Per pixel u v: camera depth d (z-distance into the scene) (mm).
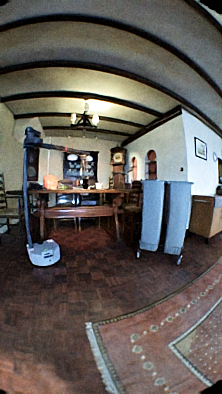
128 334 408
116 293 782
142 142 2822
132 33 404
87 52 712
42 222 1511
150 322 473
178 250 1080
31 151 3092
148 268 1085
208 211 1385
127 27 337
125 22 293
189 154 1639
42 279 866
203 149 1746
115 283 902
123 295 756
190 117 1626
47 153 3250
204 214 1454
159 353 235
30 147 1018
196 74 721
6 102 1271
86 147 3558
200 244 1407
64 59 776
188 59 525
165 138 2047
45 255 1093
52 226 2330
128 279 947
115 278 969
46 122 2345
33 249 1093
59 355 241
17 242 1468
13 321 366
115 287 852
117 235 1742
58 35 411
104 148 3718
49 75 999
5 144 1684
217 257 983
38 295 671
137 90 1381
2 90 958
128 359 236
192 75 769
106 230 2241
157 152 2327
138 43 544
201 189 1807
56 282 863
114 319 532
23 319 415
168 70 842
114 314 578
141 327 447
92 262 1228
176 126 1724
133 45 584
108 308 633
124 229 2295
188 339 257
